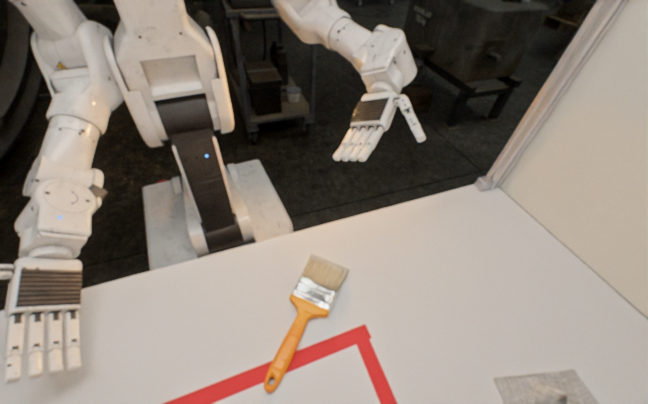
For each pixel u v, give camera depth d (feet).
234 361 1.472
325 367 1.474
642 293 1.733
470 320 1.678
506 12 5.979
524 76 10.398
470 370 1.497
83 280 4.299
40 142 5.501
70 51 1.841
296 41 11.742
